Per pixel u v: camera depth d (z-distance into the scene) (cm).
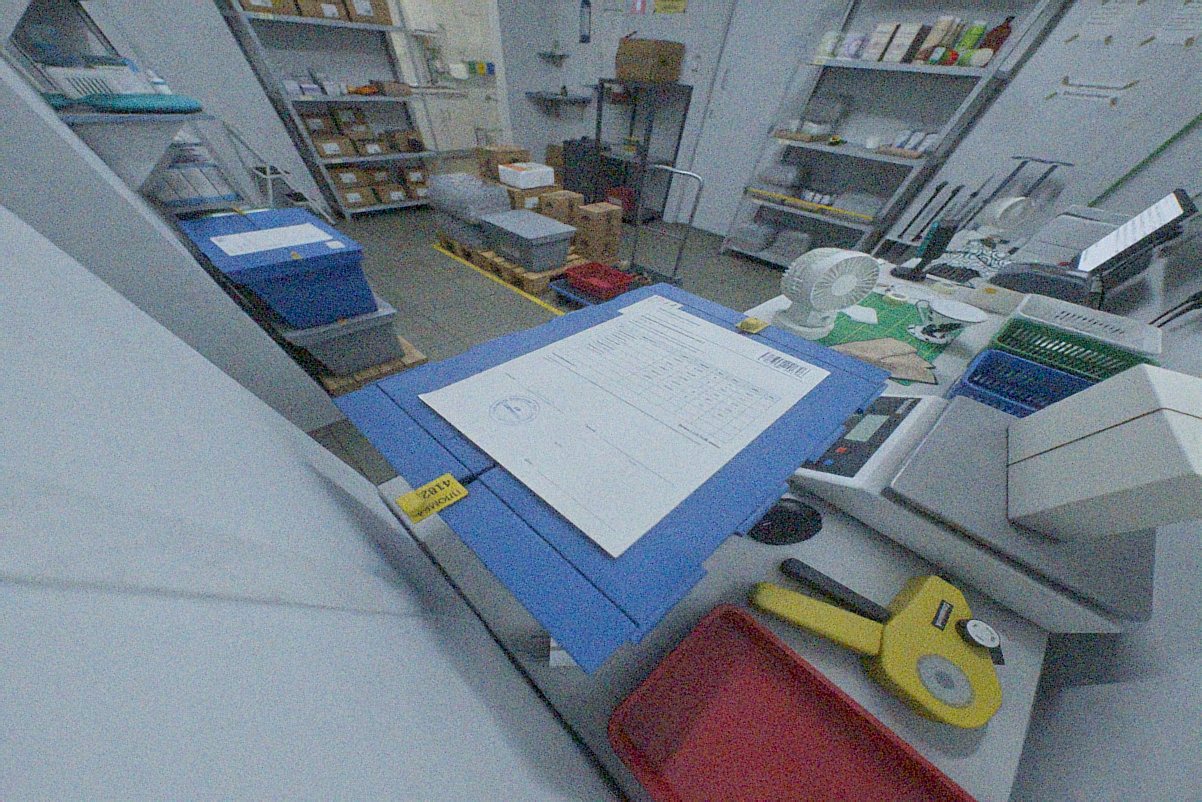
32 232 18.6
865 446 50.7
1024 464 42.6
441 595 31.6
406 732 11.9
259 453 21.3
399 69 296.7
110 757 5.3
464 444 25.8
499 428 27.0
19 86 75.1
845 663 36.8
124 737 5.6
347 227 313.2
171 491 11.4
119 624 6.9
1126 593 34.2
